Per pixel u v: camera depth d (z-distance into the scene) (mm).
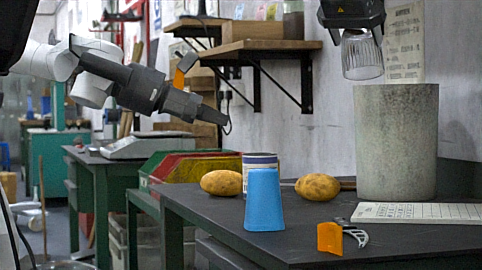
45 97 10068
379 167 1638
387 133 1624
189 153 2830
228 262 1323
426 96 1624
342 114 2333
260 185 1292
